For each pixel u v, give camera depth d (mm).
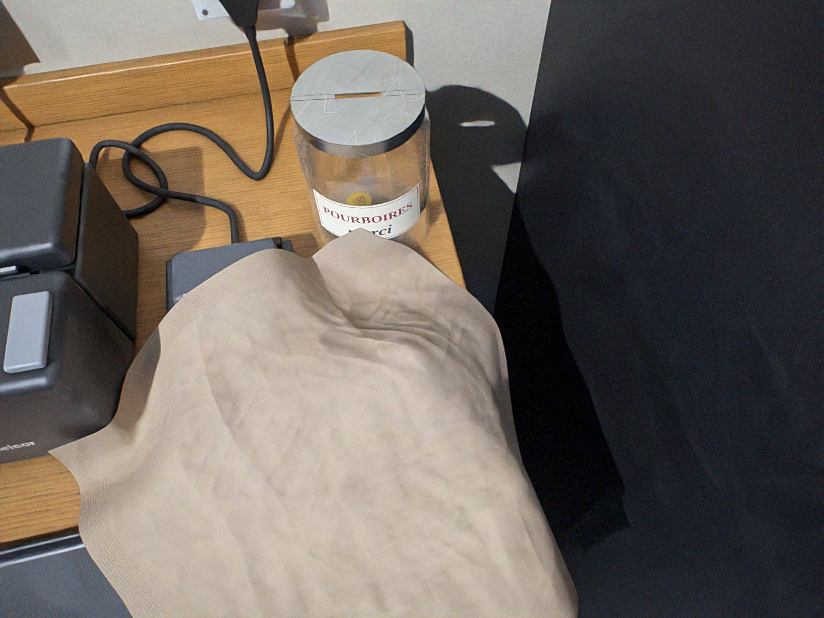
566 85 629
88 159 602
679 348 494
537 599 398
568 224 696
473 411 439
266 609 392
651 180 491
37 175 424
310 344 446
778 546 409
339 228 492
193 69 603
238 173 590
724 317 424
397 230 496
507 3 626
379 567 405
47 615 405
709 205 418
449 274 531
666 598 610
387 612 396
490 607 396
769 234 363
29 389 364
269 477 411
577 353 744
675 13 417
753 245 380
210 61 599
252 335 448
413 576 404
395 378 422
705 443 480
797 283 347
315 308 475
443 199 874
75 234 422
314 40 604
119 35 576
